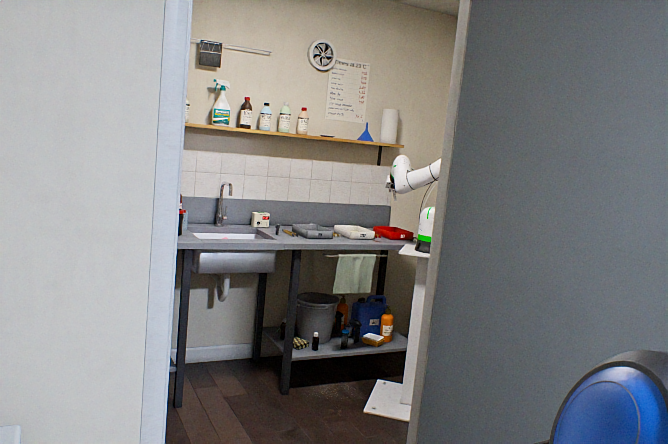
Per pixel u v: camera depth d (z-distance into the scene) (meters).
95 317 1.238
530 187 1.351
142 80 1.204
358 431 2.983
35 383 1.206
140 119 1.214
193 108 3.412
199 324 3.641
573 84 1.252
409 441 1.821
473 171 1.522
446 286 1.607
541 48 1.332
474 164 1.520
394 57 3.953
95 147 1.184
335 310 3.607
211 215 3.541
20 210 1.142
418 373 1.768
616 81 1.161
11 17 1.084
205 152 3.479
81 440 1.267
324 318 3.548
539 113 1.332
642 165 1.108
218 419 2.965
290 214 3.773
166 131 1.241
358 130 3.920
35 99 1.123
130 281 1.259
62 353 1.220
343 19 3.742
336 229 3.642
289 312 3.249
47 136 1.142
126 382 1.290
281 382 3.325
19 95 1.110
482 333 1.479
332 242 3.312
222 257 3.093
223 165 3.541
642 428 0.237
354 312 3.786
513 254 1.392
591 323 1.199
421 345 1.778
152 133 1.229
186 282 2.958
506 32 1.430
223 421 2.949
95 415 1.271
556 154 1.287
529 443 1.335
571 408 0.277
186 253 2.934
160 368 1.321
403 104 4.044
